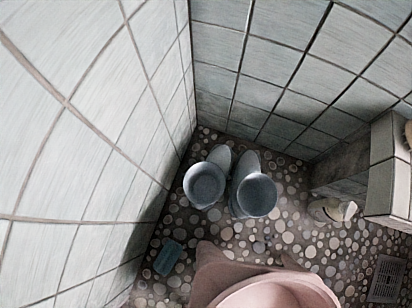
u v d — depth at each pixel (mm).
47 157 147
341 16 221
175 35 305
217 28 330
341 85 337
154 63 277
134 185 361
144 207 458
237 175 625
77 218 214
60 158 164
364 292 548
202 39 366
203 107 615
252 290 353
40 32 99
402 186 270
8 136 104
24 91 106
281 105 470
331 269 582
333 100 386
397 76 254
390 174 286
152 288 570
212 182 580
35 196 142
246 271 369
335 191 575
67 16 114
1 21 68
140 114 295
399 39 199
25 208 133
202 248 516
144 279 578
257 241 619
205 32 348
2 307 101
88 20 135
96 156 221
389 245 596
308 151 626
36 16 90
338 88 347
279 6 250
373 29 212
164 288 569
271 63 363
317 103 412
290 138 596
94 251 274
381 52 237
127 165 309
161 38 266
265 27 295
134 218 414
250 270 370
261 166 698
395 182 272
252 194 573
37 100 120
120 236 365
